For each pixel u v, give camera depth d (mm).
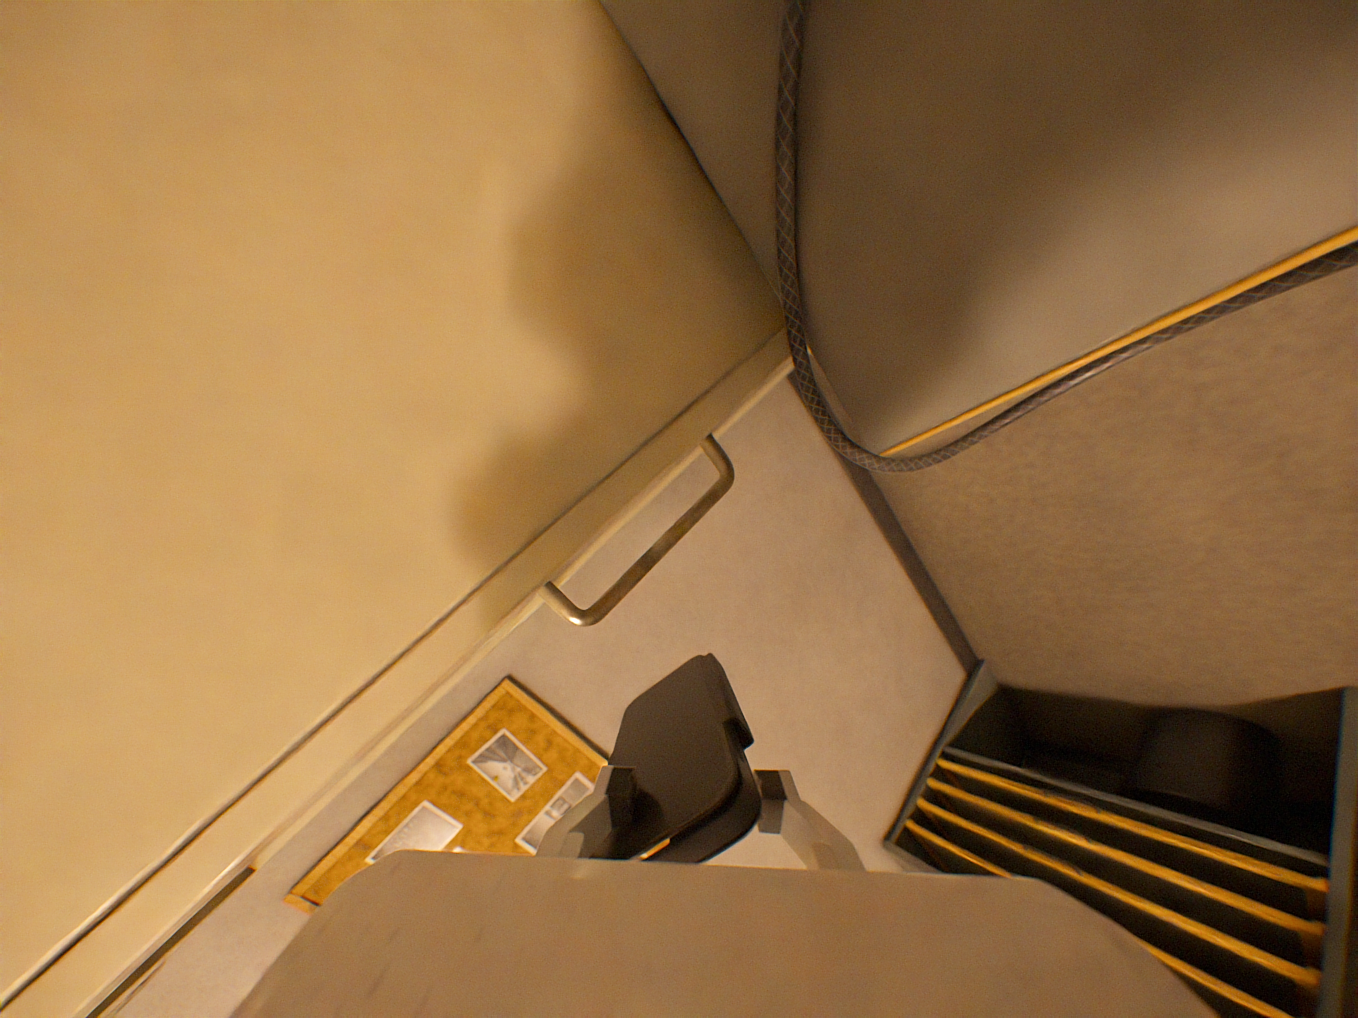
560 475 181
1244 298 156
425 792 635
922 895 82
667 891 85
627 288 196
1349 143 86
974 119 120
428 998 68
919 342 175
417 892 87
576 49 184
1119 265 123
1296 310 501
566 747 738
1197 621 848
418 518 155
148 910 123
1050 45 103
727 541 920
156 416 123
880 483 1140
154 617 123
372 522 149
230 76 130
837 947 73
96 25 116
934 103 123
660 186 205
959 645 1350
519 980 70
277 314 136
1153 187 108
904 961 70
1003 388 167
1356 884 700
